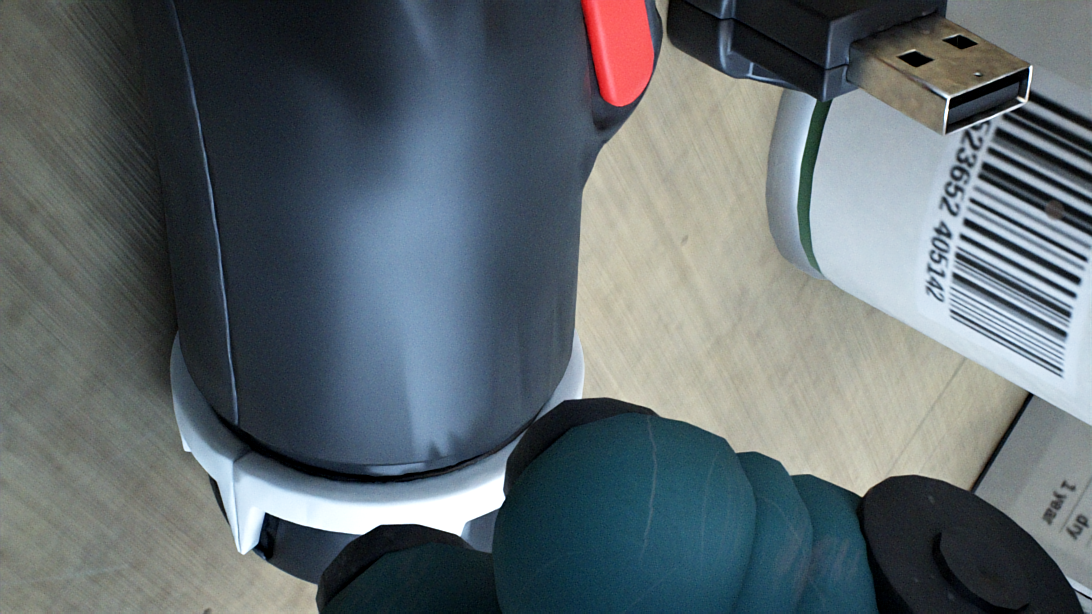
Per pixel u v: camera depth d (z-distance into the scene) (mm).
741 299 290
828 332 316
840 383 328
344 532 186
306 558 193
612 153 248
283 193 165
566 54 166
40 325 188
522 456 125
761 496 120
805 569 119
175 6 156
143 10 161
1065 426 395
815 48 230
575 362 197
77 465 200
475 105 162
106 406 199
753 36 237
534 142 168
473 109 162
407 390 178
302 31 154
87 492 203
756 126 272
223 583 227
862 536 122
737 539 117
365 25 154
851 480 349
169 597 220
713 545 117
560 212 177
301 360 176
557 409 124
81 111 180
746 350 298
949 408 370
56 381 192
